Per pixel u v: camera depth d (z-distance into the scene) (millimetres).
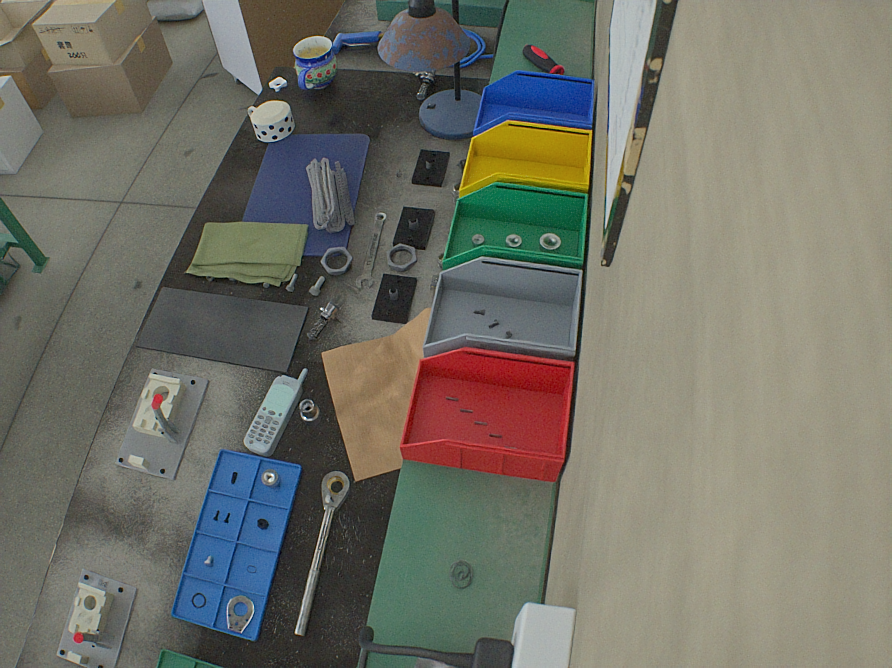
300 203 1246
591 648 308
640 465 279
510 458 636
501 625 601
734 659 127
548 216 832
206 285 1156
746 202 175
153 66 2771
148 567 888
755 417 147
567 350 676
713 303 200
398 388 1035
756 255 162
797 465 118
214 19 2467
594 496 406
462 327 774
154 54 2758
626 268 414
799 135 135
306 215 1229
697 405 202
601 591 315
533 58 1024
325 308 1084
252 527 921
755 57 171
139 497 946
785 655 103
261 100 1431
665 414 247
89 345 2093
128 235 2350
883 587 77
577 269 730
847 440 99
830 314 113
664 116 325
